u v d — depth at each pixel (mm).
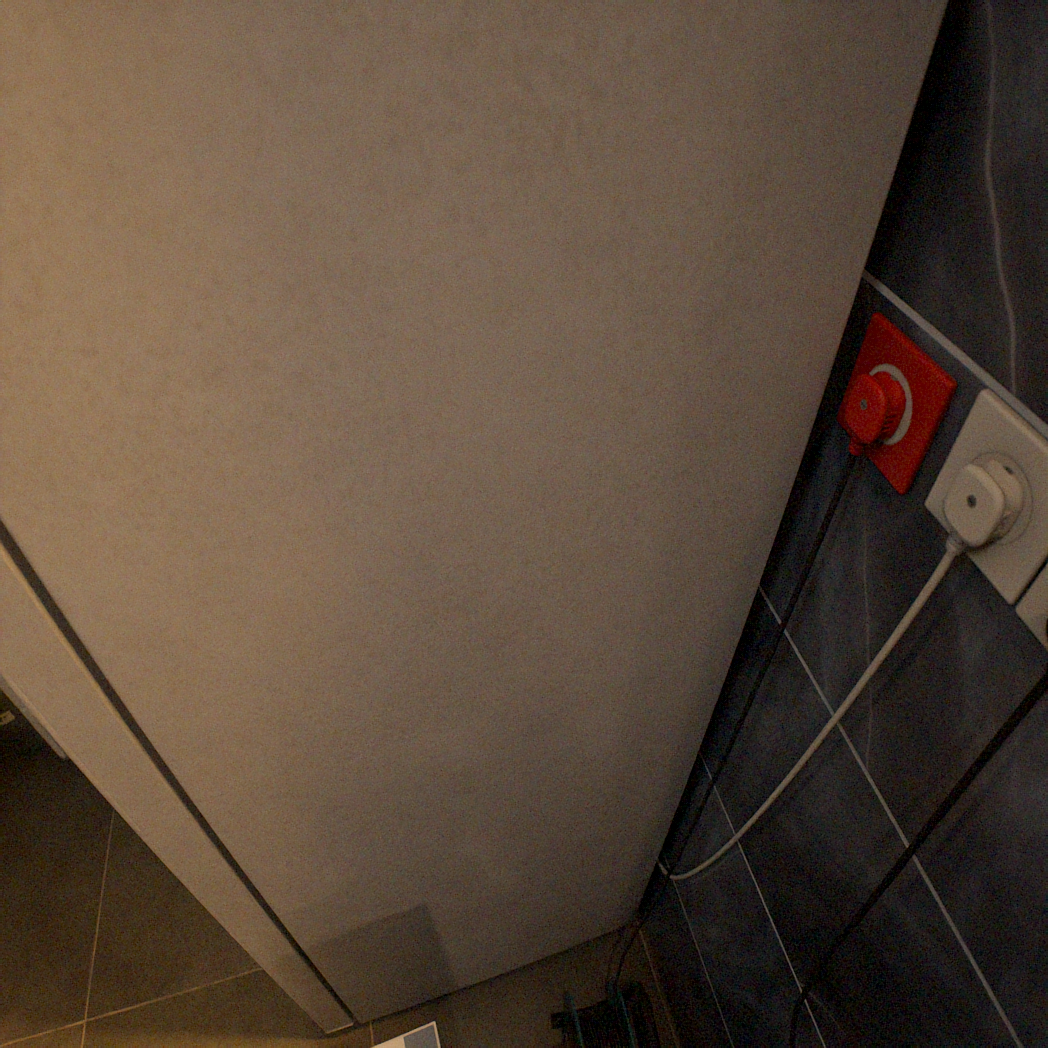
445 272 330
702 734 781
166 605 404
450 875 811
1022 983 395
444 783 656
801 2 296
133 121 246
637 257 358
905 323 422
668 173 332
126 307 289
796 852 664
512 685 582
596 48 284
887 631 486
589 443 433
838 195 371
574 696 628
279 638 455
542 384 392
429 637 505
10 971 1189
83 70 231
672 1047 1141
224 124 258
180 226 276
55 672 409
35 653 394
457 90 279
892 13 312
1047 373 329
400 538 433
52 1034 1125
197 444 344
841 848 583
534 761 685
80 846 1355
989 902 416
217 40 239
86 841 1362
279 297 310
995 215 343
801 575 543
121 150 251
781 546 615
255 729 509
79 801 1420
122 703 465
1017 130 321
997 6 318
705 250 368
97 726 452
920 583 445
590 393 407
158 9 227
